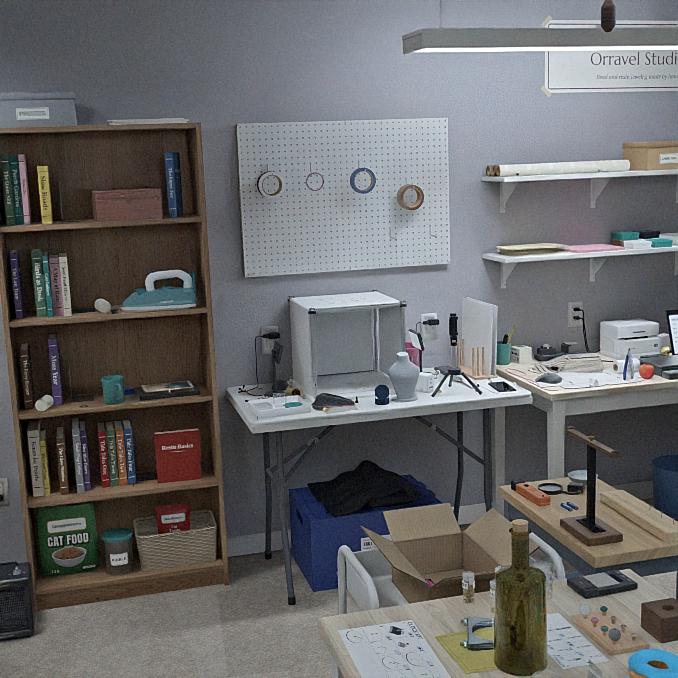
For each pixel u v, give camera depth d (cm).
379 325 419.2
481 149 424.5
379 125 408.6
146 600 385.4
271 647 344.9
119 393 372.0
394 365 375.9
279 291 411.7
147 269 393.2
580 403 387.8
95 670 333.7
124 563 387.4
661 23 436.6
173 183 370.1
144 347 398.0
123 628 363.0
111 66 379.6
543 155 432.5
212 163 395.7
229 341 409.6
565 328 449.4
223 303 406.3
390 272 423.0
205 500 415.4
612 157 441.4
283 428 358.3
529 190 433.5
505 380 404.7
